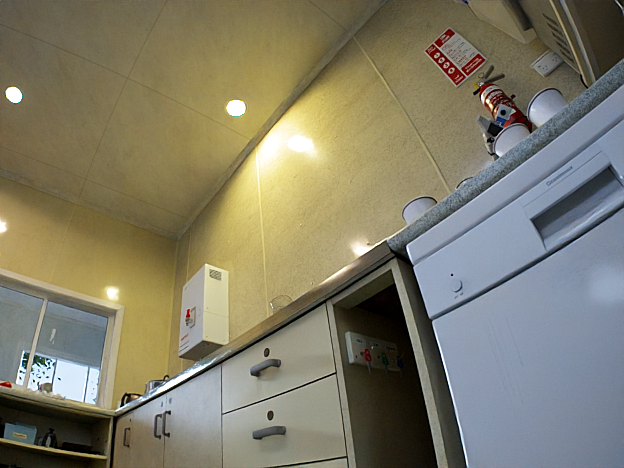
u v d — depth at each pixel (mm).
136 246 3595
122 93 2515
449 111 1339
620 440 253
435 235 594
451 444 502
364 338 810
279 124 2707
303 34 2215
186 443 1204
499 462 378
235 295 2449
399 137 1565
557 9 622
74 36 2084
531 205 447
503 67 1133
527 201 454
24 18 1898
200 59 2346
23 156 2891
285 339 929
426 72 1508
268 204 2452
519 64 1068
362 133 1810
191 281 2676
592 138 374
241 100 2644
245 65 2405
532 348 397
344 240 1696
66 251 3078
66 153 2928
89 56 2229
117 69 2345
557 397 345
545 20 761
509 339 430
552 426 336
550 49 945
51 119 2621
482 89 1098
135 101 2586
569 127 430
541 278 413
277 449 811
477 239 517
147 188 3363
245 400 990
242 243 2602
